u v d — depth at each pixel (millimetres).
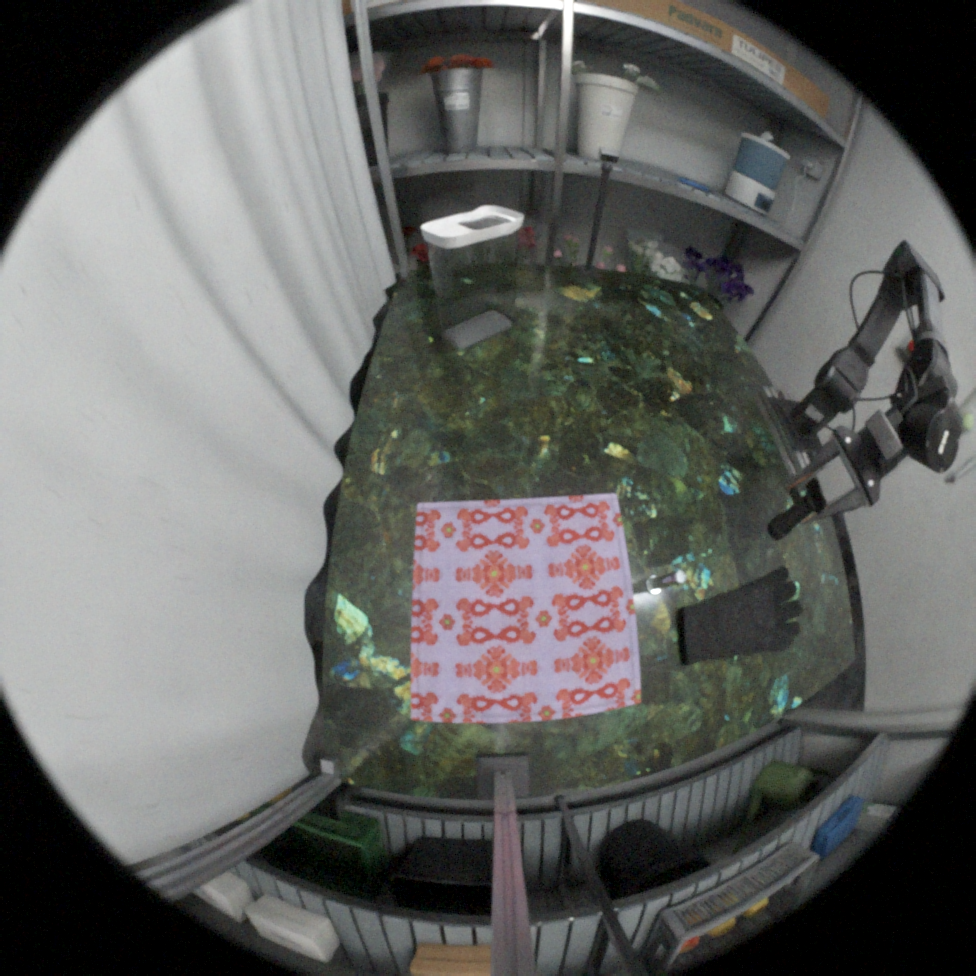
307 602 739
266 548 261
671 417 463
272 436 281
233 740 140
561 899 304
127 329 96
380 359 538
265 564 266
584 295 631
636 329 573
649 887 236
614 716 273
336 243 369
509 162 568
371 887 282
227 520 207
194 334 155
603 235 1100
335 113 230
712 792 487
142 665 89
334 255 369
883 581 417
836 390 286
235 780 127
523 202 987
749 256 900
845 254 385
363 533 386
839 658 238
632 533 377
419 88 499
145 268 89
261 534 252
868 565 504
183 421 160
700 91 339
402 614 339
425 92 519
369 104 284
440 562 368
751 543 357
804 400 366
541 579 355
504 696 293
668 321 595
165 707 92
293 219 255
